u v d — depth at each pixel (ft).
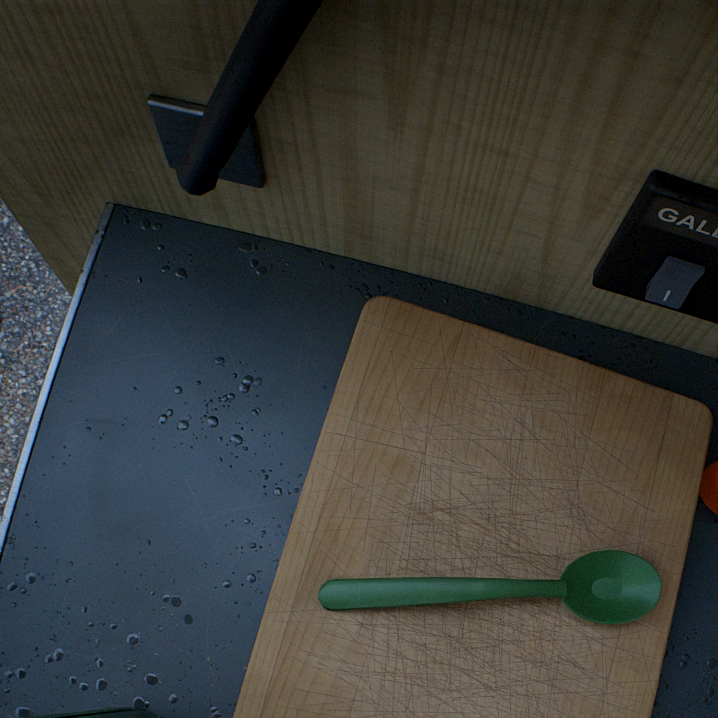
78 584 1.232
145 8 0.867
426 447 1.325
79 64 0.975
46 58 0.966
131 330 1.305
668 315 1.434
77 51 0.949
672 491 1.419
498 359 1.377
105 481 1.263
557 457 1.377
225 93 0.893
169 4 0.859
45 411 1.254
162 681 1.243
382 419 1.314
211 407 1.321
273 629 1.228
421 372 1.341
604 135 0.998
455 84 0.948
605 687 1.340
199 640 1.266
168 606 1.261
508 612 1.319
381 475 1.301
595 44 0.849
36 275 4.036
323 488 1.276
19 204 1.363
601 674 1.341
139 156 1.181
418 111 1.007
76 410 1.266
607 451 1.400
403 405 1.326
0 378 3.924
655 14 0.792
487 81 0.934
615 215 1.167
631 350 1.519
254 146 1.100
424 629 1.283
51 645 1.209
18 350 3.965
